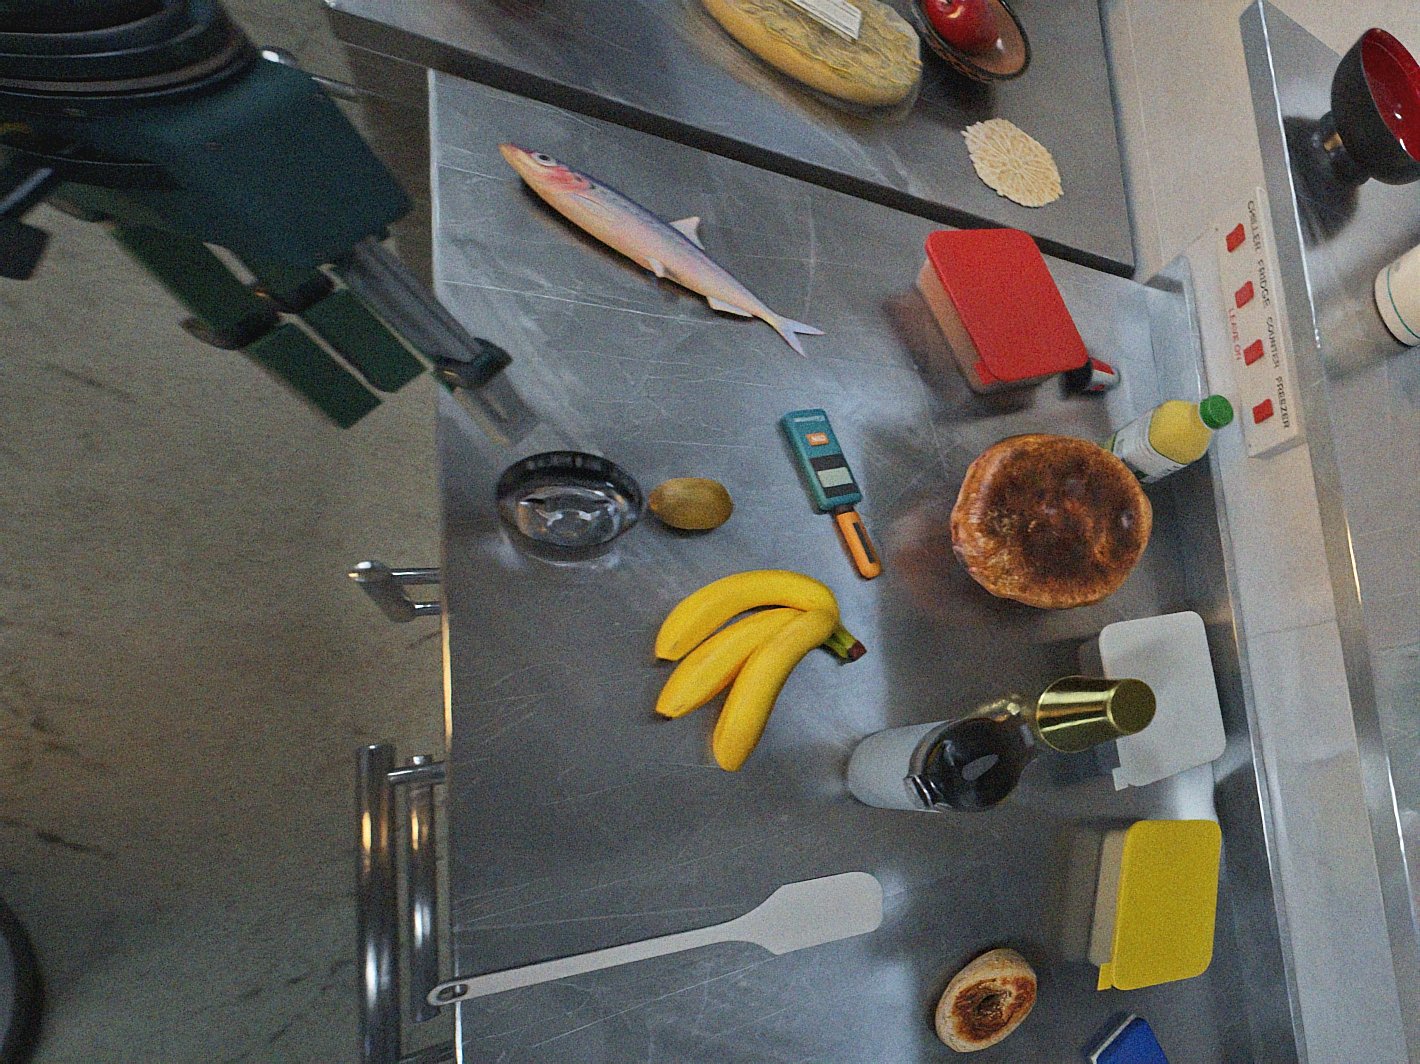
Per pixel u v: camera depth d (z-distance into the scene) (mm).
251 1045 908
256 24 1065
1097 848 902
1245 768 1003
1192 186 1077
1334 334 570
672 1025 604
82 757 865
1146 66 1146
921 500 829
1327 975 937
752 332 740
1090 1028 853
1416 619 578
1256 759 993
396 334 1106
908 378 844
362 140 357
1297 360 568
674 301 698
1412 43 808
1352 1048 911
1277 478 973
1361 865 893
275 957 932
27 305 894
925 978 742
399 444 1088
